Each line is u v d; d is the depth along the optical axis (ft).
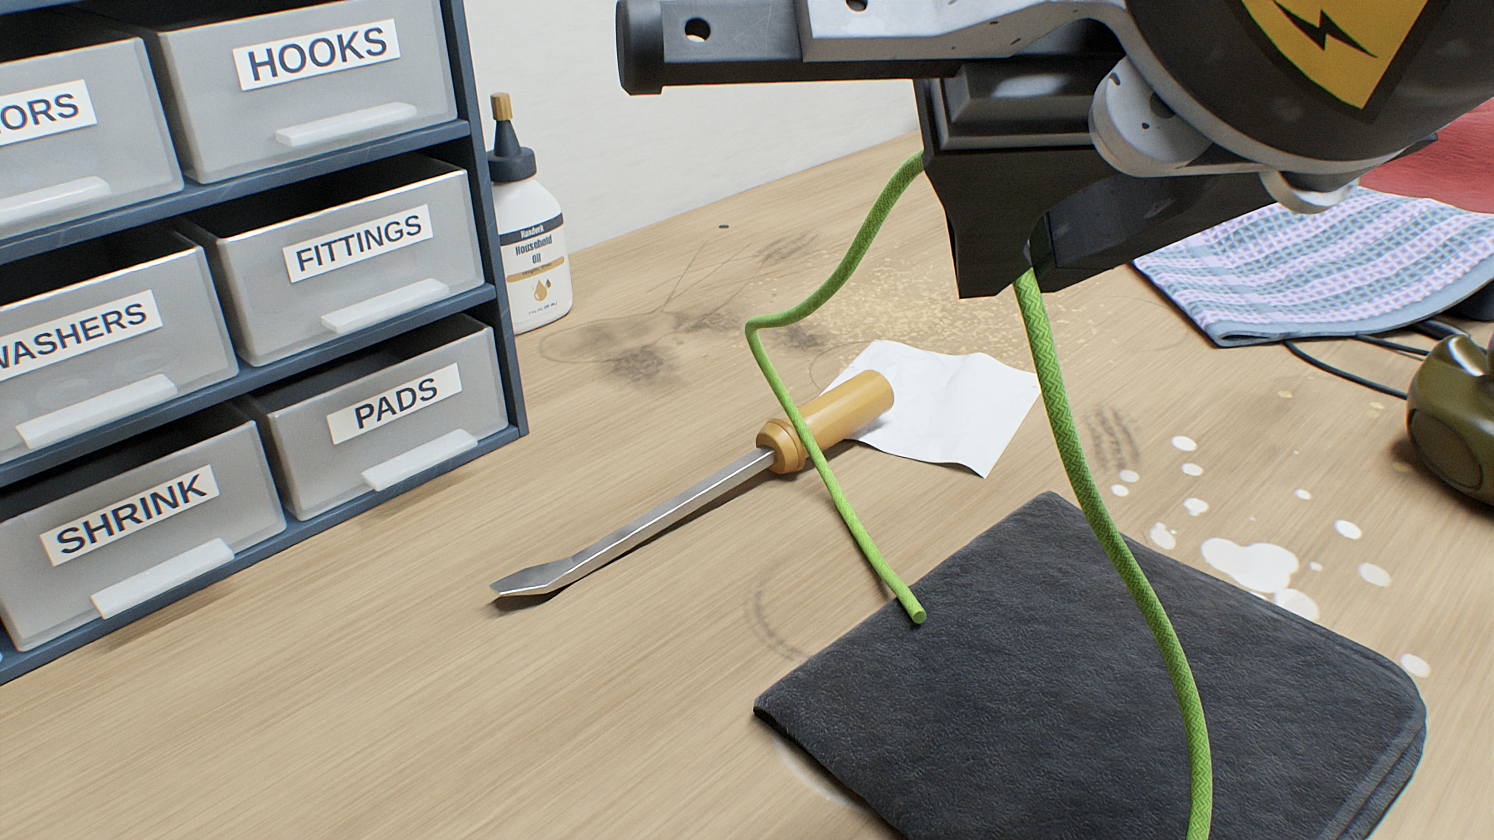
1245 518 1.441
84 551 1.251
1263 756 1.049
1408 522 1.419
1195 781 0.903
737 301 2.097
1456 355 1.484
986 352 1.881
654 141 2.429
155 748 1.141
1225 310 1.926
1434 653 1.205
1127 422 1.665
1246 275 2.096
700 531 1.456
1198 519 1.443
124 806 1.073
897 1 0.451
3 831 1.046
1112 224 0.697
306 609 1.337
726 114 2.560
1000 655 1.187
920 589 1.290
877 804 1.028
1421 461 1.544
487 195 1.480
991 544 1.358
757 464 1.517
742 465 1.508
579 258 2.315
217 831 1.045
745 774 1.094
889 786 1.039
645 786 1.085
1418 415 1.483
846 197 2.601
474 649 1.267
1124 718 1.100
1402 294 1.921
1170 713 1.104
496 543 1.445
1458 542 1.378
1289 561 1.356
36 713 1.188
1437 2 0.336
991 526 1.398
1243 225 2.163
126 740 1.151
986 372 1.782
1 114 1.040
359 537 1.465
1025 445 1.617
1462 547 1.369
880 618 1.247
